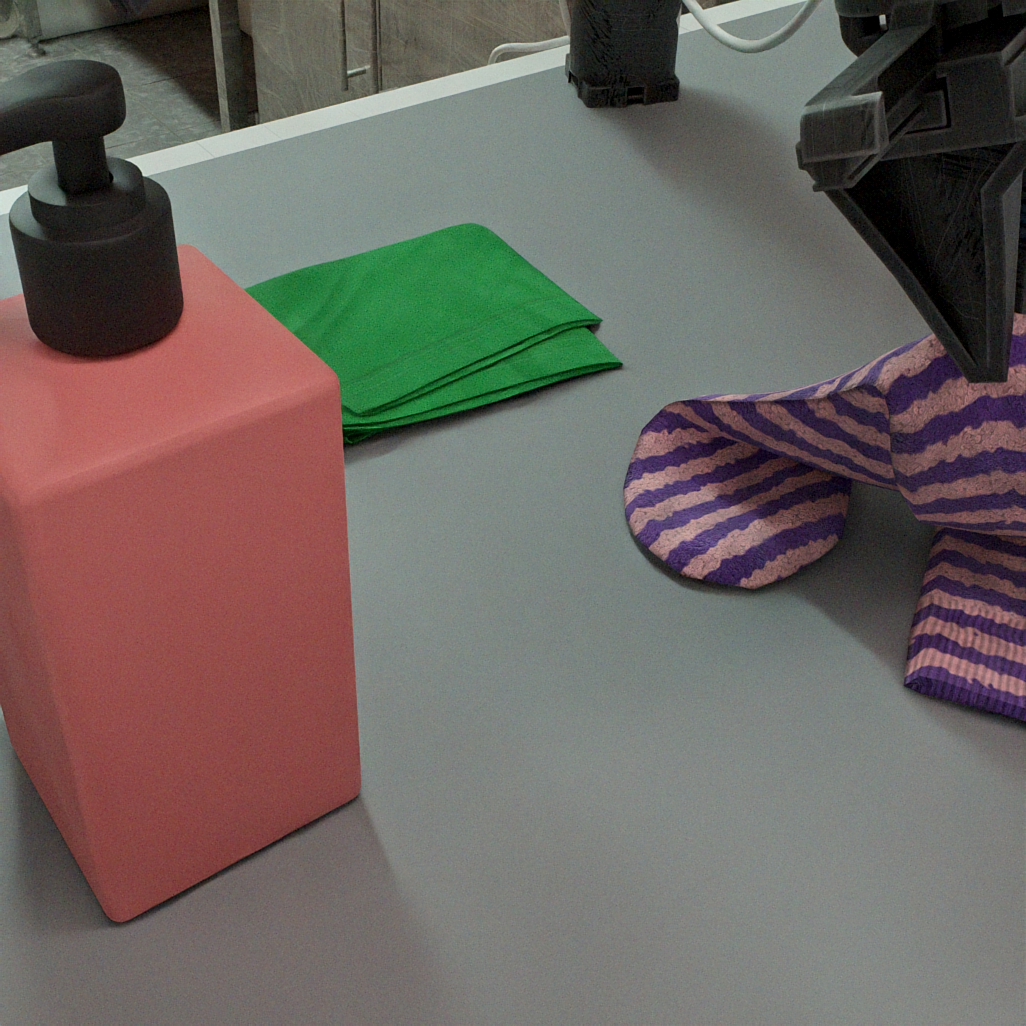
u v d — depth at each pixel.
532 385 0.522
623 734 0.390
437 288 0.571
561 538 0.458
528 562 0.448
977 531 0.412
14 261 0.612
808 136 0.279
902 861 0.355
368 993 0.327
